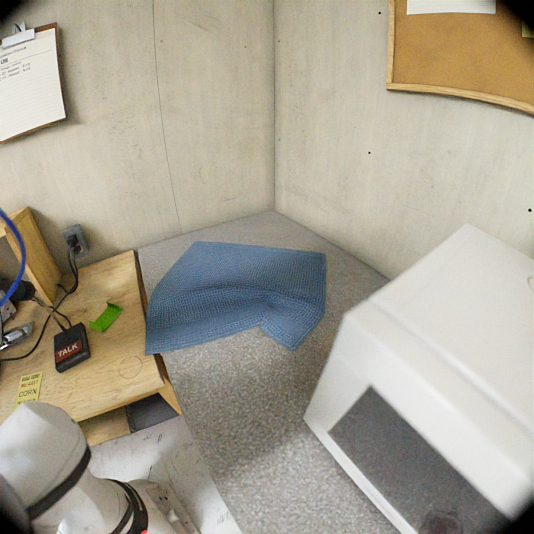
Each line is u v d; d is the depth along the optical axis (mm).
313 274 617
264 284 587
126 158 598
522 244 264
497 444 62
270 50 616
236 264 664
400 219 511
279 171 891
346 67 448
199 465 377
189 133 664
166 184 717
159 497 271
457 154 329
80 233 596
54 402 292
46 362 360
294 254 701
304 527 178
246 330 470
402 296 162
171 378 372
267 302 520
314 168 716
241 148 791
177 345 431
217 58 558
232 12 475
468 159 313
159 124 597
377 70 386
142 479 330
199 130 676
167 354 415
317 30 447
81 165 526
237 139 763
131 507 201
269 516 193
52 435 134
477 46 181
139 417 766
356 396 167
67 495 113
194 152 709
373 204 569
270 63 647
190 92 587
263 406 334
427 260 203
